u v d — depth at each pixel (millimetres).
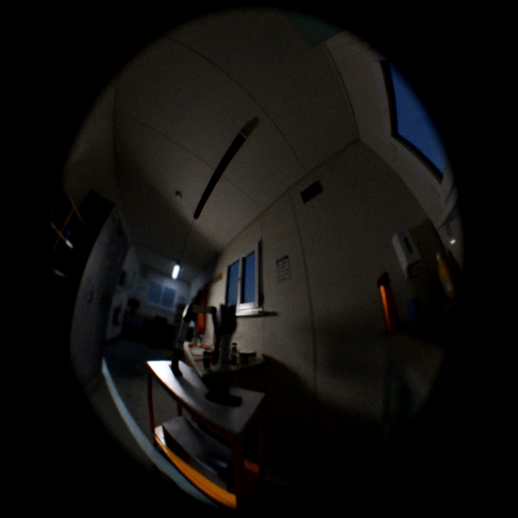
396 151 286
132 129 464
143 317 2312
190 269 3290
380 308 406
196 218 1559
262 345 979
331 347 562
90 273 389
